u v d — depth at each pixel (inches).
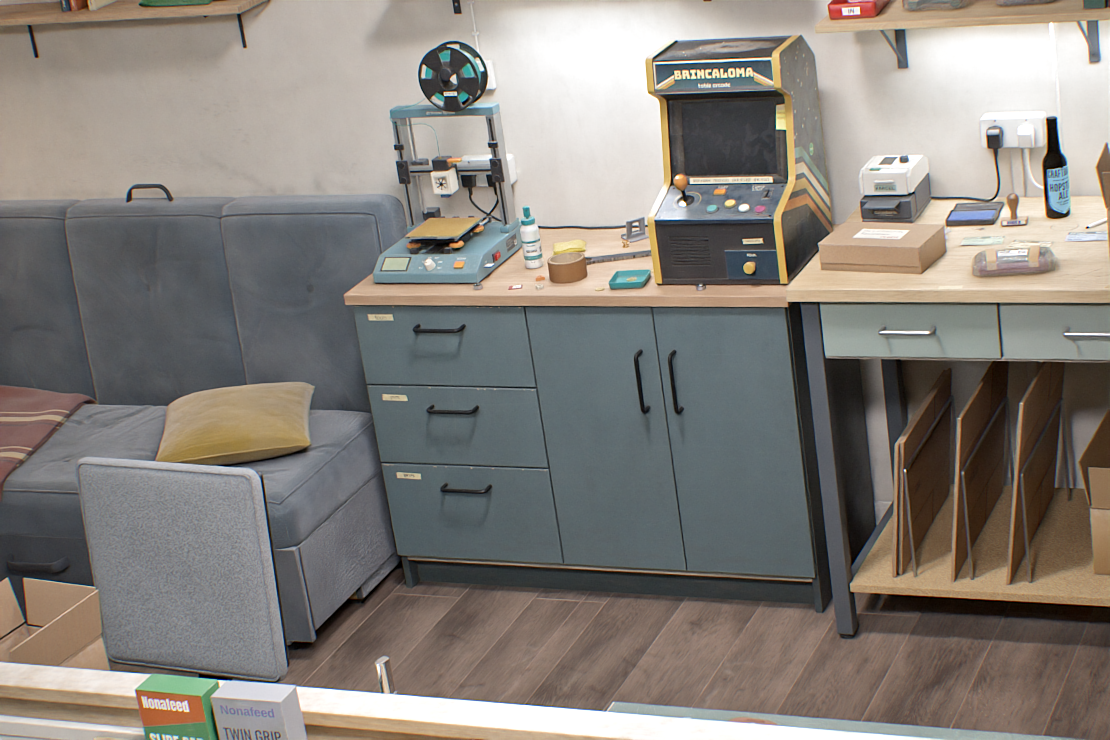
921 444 206.97
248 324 239.98
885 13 203.15
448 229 221.07
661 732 113.65
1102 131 206.67
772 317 203.62
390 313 218.92
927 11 201.62
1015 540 201.22
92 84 246.87
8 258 249.21
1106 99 205.44
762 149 206.80
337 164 238.82
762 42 206.60
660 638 213.64
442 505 224.98
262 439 220.27
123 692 125.76
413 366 220.18
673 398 208.77
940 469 216.33
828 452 201.97
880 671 202.11
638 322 208.99
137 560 177.52
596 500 217.90
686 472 212.96
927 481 211.81
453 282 217.58
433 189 221.92
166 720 120.52
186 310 242.28
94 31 244.22
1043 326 189.97
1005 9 198.26
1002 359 193.06
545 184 230.35
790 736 111.58
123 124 247.27
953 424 217.65
